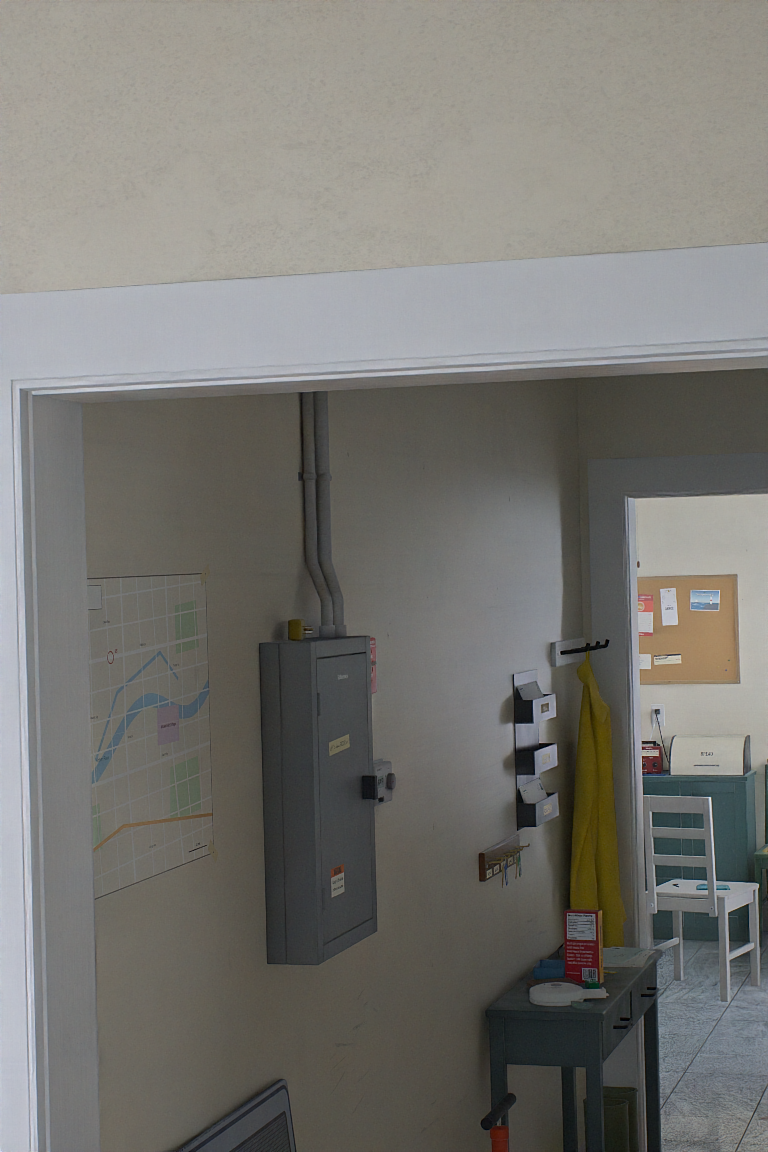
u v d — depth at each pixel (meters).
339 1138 4.111
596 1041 5.083
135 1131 3.177
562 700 6.216
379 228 2.437
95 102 2.535
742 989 9.424
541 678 5.950
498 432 5.527
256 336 2.458
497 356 2.378
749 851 10.676
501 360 2.377
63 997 2.603
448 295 2.393
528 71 2.387
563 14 2.375
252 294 2.459
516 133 2.391
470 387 5.253
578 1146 6.273
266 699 3.739
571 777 6.312
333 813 3.817
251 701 3.701
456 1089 4.957
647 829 9.266
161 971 3.287
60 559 2.625
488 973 5.280
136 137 2.520
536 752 5.620
